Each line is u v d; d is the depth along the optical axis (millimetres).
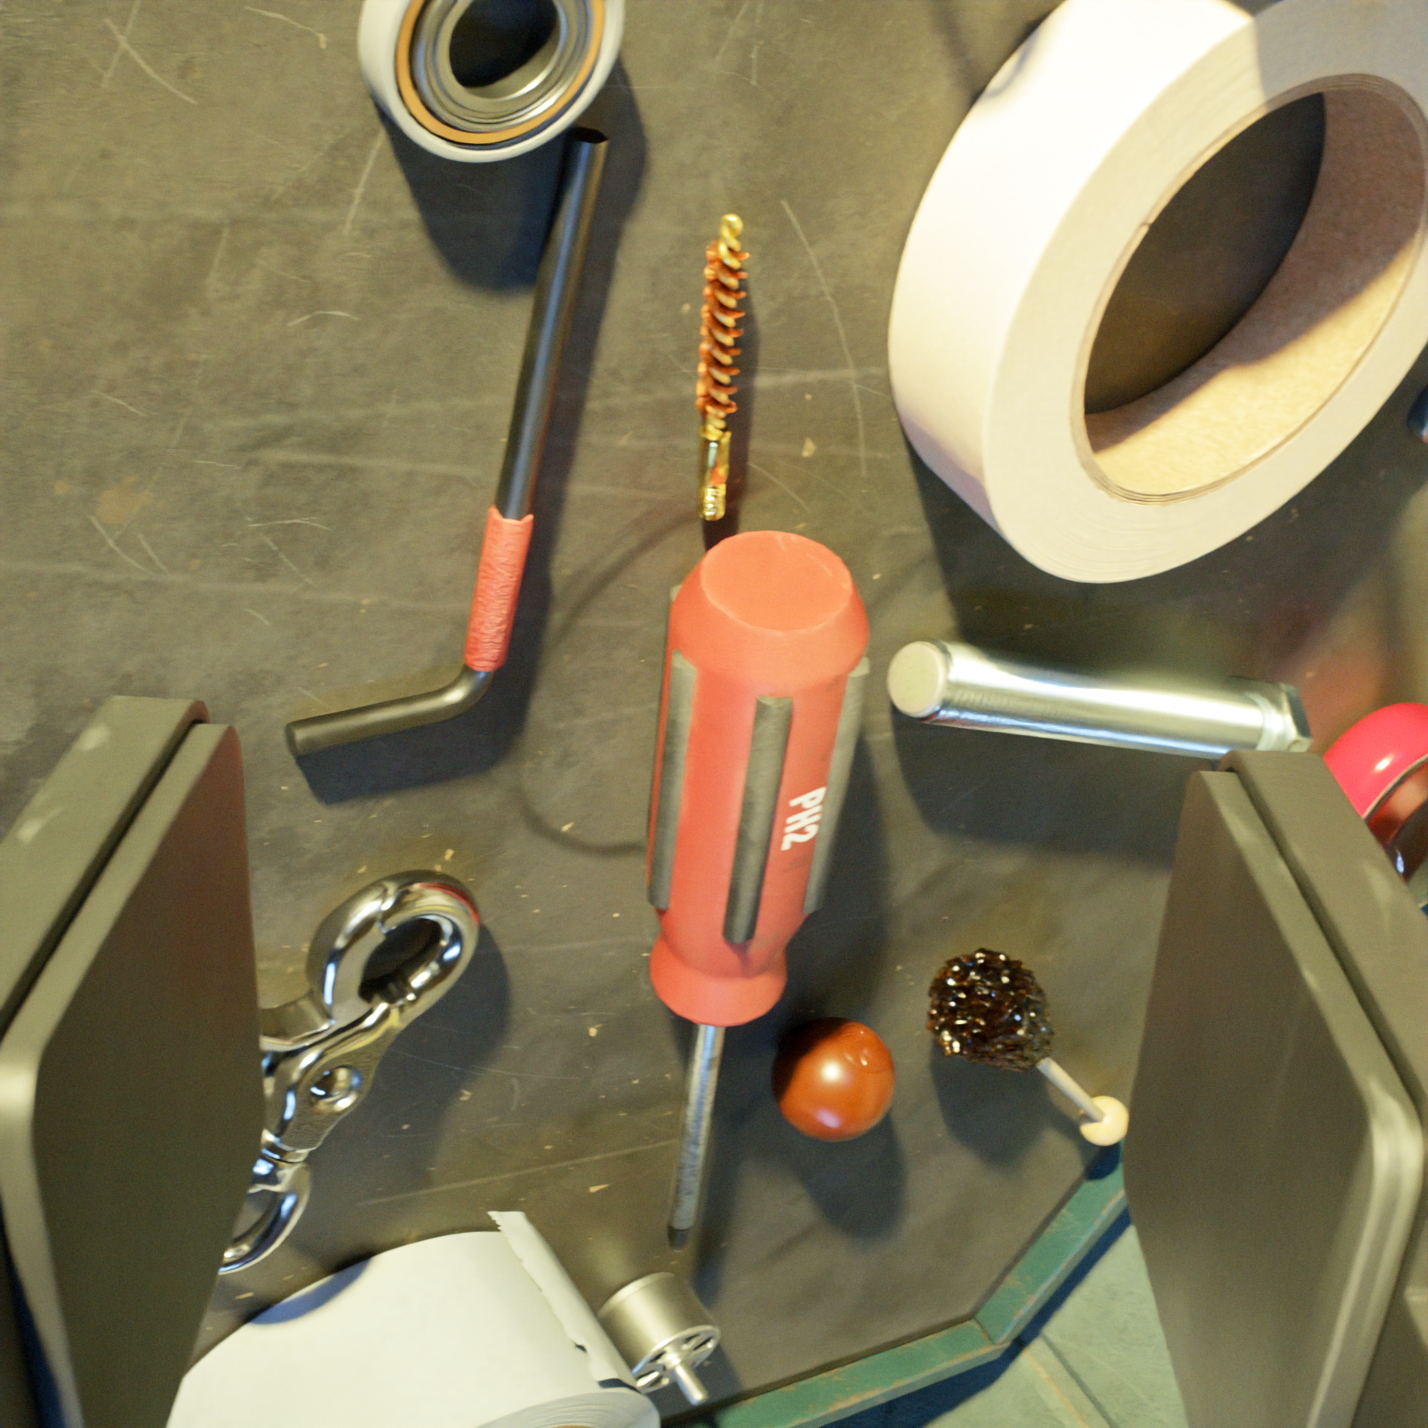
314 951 301
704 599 285
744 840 306
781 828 307
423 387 245
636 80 231
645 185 243
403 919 302
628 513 283
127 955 86
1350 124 307
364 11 202
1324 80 266
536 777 313
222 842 103
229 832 105
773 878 316
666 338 264
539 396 250
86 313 208
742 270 263
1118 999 527
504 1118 380
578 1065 382
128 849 90
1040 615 368
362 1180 365
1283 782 101
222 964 104
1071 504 302
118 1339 84
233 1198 108
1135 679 387
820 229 266
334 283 226
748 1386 573
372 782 290
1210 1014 100
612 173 239
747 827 303
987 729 356
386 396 242
